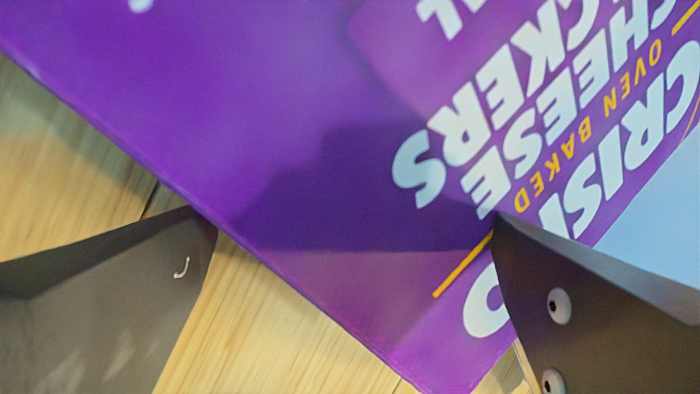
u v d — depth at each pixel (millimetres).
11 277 61
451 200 100
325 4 65
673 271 168
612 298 71
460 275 115
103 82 56
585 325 77
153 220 89
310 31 66
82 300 64
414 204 94
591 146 126
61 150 116
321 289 91
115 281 71
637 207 191
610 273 74
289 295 177
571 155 121
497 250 110
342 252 89
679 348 59
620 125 130
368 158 82
